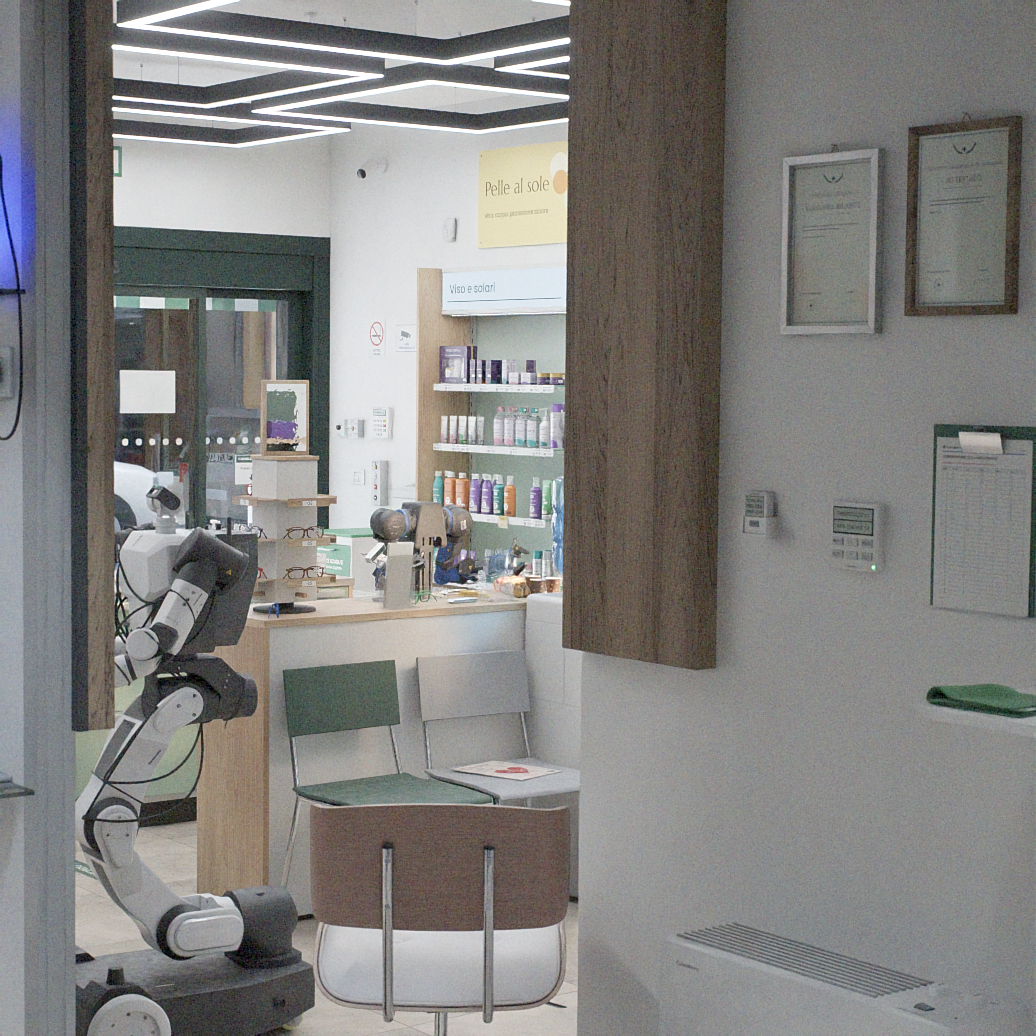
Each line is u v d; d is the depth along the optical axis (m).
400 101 10.443
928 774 3.882
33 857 3.482
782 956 4.018
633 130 4.375
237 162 11.073
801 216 4.078
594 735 4.620
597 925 4.632
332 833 4.200
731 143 4.231
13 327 3.483
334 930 4.460
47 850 3.479
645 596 4.391
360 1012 5.844
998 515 3.727
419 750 7.037
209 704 5.559
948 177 3.793
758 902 4.239
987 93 3.728
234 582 5.344
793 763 4.150
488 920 4.212
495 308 9.978
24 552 3.473
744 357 4.221
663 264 4.316
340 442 11.412
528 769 6.940
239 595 5.541
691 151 4.241
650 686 4.472
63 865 3.499
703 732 4.348
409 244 10.856
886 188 3.917
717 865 4.328
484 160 10.323
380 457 11.121
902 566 3.915
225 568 5.329
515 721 7.270
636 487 4.402
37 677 3.450
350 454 11.340
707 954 4.062
